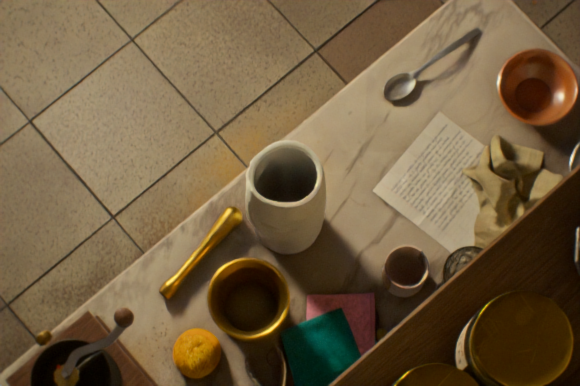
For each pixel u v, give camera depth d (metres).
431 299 1.121
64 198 2.913
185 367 1.988
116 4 3.028
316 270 2.056
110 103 2.968
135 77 2.983
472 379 0.986
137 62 2.992
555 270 1.127
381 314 2.039
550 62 2.106
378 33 3.009
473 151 2.103
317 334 2.011
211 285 1.943
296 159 1.865
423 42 2.151
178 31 3.012
